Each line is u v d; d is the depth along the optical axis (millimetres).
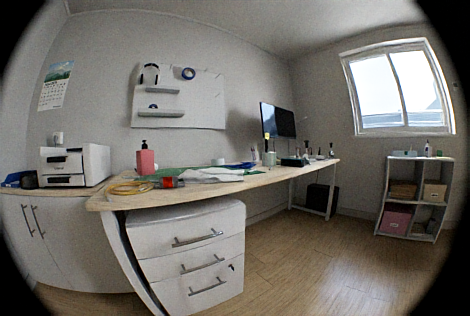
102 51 583
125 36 664
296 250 880
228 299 472
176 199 339
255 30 1195
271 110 1204
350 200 1211
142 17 697
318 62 1406
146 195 319
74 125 550
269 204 1581
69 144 532
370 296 202
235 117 1287
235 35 1259
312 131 1665
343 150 1312
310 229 1144
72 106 521
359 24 617
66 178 299
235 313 392
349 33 831
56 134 438
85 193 345
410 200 450
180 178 514
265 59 1544
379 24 431
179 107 974
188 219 385
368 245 618
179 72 951
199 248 401
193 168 872
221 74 1160
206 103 1094
